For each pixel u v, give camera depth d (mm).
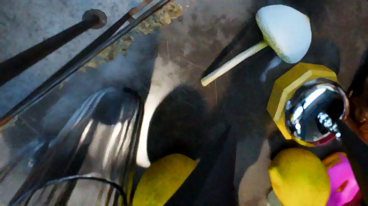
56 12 908
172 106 224
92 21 887
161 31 201
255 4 227
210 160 78
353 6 277
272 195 307
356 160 65
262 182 302
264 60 250
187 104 230
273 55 253
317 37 269
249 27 232
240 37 231
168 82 216
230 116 254
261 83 257
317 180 246
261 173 297
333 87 233
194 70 222
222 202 75
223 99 244
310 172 248
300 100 227
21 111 178
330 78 256
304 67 255
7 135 178
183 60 215
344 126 78
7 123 176
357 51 302
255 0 226
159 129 226
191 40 213
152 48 202
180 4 200
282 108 241
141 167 230
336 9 268
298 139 233
